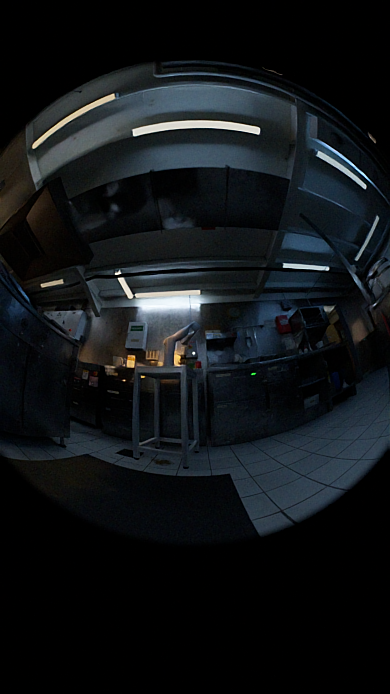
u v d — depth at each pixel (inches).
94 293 99.93
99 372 64.92
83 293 110.41
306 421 41.85
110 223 54.38
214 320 101.38
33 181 26.31
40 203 34.36
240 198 48.28
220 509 6.52
